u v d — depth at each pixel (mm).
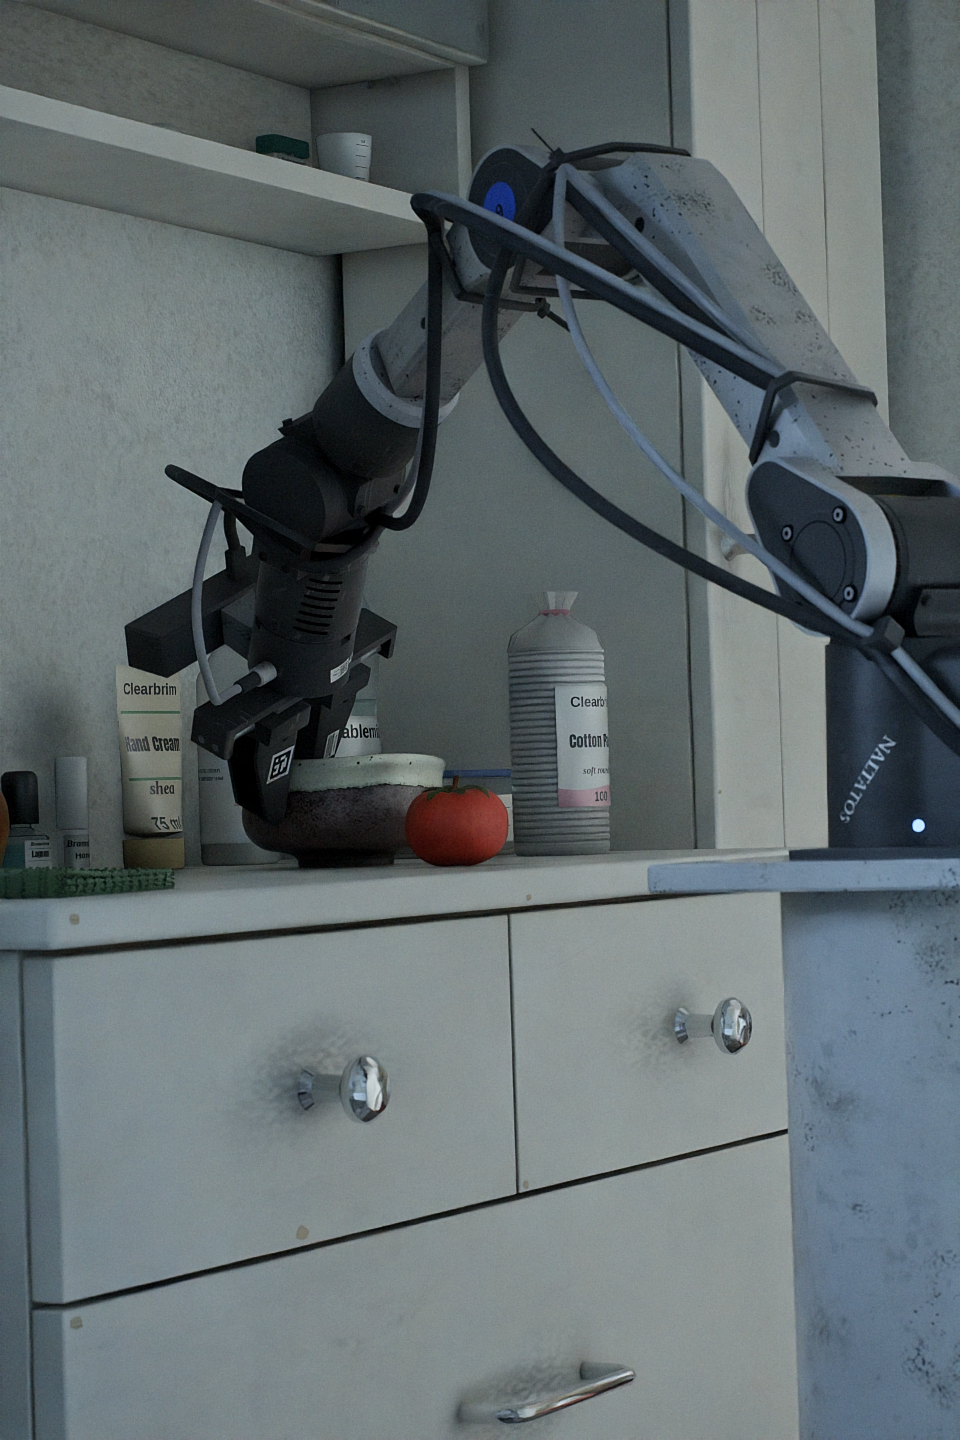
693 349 1433
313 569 1767
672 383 2207
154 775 2037
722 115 2238
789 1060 1402
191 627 1838
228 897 1518
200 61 2209
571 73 2246
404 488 1728
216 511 1771
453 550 2293
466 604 2287
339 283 2367
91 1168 1435
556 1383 1776
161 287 2181
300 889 1569
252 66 2238
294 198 2111
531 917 1772
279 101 2289
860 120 2436
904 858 1350
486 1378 1714
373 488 1760
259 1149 1545
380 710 2323
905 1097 1355
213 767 2097
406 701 2312
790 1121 1404
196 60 2205
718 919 1963
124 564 2134
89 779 2093
